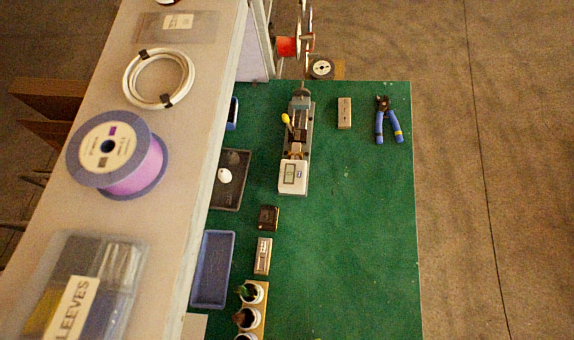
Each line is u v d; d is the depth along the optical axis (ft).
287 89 3.821
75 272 1.810
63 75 7.770
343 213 3.170
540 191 5.576
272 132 3.616
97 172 1.827
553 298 4.985
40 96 4.296
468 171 5.832
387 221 3.097
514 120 6.116
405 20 7.321
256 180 3.408
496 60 6.658
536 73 6.443
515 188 5.634
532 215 5.441
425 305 5.085
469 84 6.513
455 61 6.758
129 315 1.752
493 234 5.383
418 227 5.545
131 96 2.274
